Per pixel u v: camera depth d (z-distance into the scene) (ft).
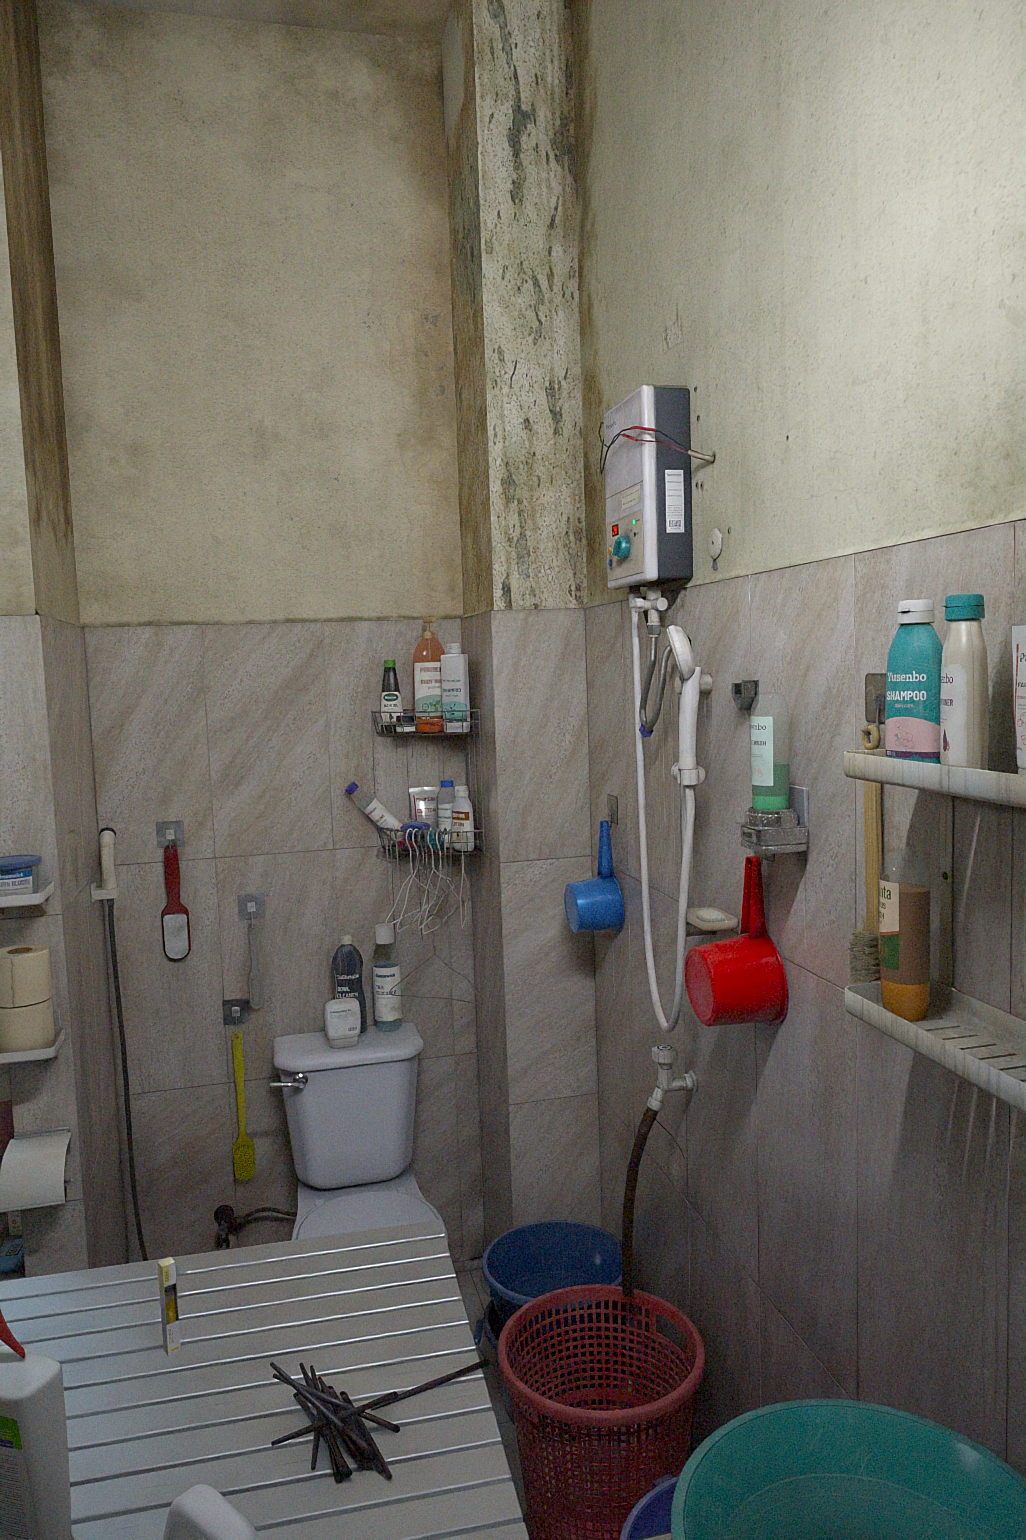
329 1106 8.598
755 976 5.328
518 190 7.915
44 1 8.134
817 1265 5.212
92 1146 7.598
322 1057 8.540
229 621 8.820
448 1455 4.144
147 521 8.616
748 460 5.522
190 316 8.569
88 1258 7.205
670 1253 7.195
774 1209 5.634
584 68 7.668
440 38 8.820
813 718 4.961
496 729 8.167
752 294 5.383
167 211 8.463
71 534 8.389
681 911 5.959
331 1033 8.669
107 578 8.576
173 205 8.470
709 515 6.024
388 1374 4.633
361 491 9.004
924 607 3.761
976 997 3.923
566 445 8.152
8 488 6.713
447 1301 5.173
